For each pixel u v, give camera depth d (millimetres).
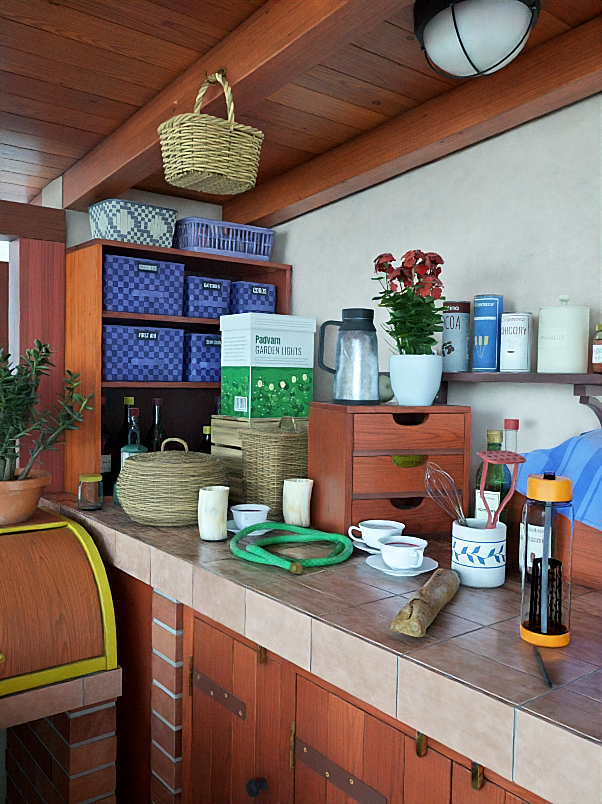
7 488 1807
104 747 1740
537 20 1455
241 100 1629
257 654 1397
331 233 2451
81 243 2231
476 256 1969
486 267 1943
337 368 1772
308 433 1952
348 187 2262
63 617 1674
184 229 2565
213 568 1476
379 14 1304
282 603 1262
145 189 2569
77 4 1439
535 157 1819
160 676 1683
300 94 1868
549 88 1642
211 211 2732
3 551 1719
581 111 1719
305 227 2564
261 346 2188
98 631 1714
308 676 1270
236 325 2227
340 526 1720
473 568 1368
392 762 1107
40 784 1860
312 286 2536
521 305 1857
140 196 2548
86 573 1760
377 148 2086
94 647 1705
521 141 1852
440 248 2070
